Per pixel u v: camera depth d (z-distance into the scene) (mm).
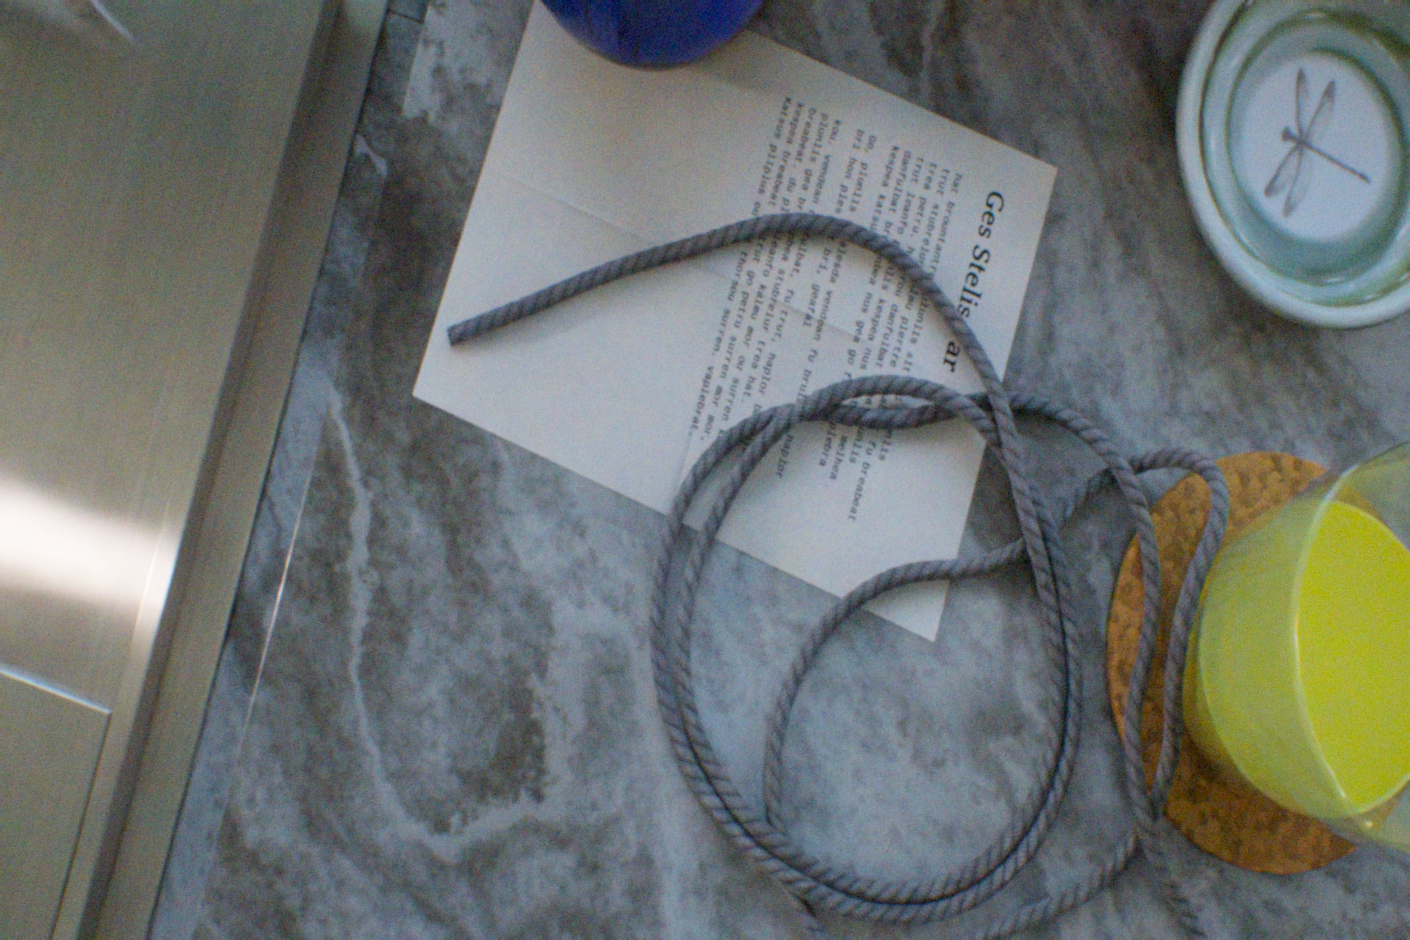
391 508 382
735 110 394
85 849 502
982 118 392
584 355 386
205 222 538
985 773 371
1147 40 394
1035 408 377
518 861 370
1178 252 387
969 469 380
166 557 514
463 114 395
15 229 539
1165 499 373
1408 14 375
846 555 378
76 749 507
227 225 538
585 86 395
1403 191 378
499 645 377
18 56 547
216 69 545
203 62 546
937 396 373
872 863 369
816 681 375
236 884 371
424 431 384
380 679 377
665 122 393
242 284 525
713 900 368
